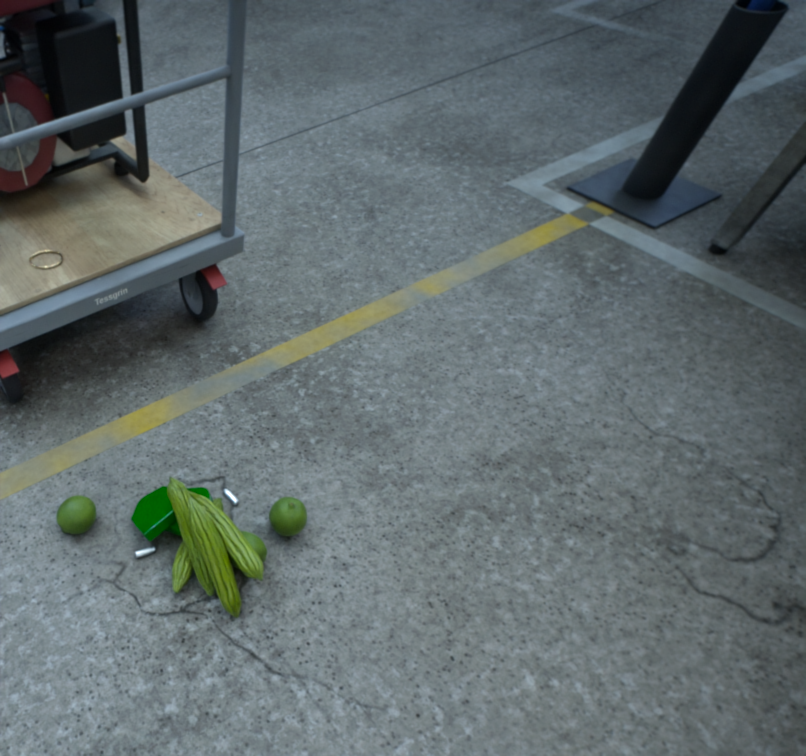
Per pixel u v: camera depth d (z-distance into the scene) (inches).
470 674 30.31
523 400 40.69
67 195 45.87
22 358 47.59
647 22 75.90
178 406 43.01
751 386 39.77
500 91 68.02
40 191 46.59
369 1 88.80
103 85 38.88
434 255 51.03
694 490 35.49
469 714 29.19
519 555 33.95
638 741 27.90
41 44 37.64
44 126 30.41
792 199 51.49
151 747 29.51
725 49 43.80
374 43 79.27
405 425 40.25
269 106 70.73
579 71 69.34
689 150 49.29
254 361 45.12
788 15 73.62
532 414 39.90
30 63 39.56
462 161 59.71
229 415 42.12
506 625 31.64
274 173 61.41
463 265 49.85
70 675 31.99
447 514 35.91
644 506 35.13
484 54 74.31
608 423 38.94
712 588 31.90
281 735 29.34
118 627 33.39
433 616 32.26
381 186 58.22
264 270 51.78
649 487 35.86
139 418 42.64
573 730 28.40
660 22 75.57
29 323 38.21
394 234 53.32
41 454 41.40
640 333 43.51
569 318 45.06
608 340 43.37
